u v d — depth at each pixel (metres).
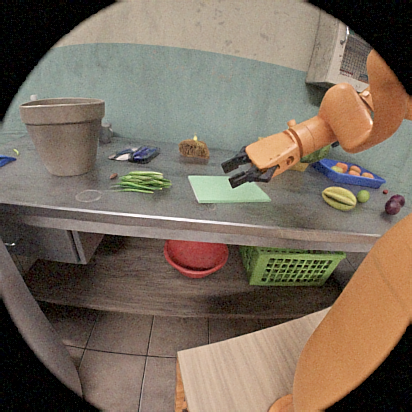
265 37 0.831
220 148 1.105
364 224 0.573
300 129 0.426
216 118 1.021
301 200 0.652
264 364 0.361
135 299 0.848
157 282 0.943
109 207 0.464
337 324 0.114
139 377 0.779
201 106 0.987
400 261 0.079
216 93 0.958
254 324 1.079
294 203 0.624
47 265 0.906
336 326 0.114
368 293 0.095
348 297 0.113
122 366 0.804
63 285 0.835
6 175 0.525
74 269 0.921
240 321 1.085
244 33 0.821
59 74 0.851
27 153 0.695
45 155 0.506
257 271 0.947
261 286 1.008
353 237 0.522
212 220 0.478
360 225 0.563
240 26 0.805
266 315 0.872
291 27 0.805
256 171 0.448
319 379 0.111
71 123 0.472
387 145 1.120
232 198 0.570
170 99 0.962
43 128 0.448
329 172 0.906
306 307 0.927
